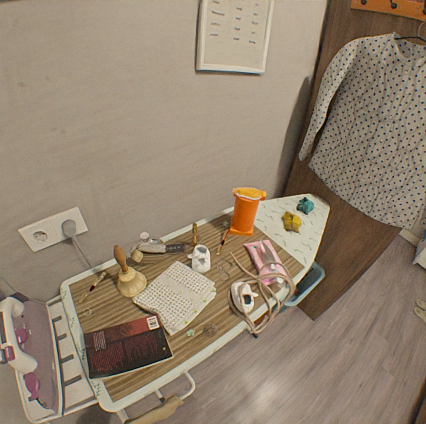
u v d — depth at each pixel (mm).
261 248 628
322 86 665
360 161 679
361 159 672
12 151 309
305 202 818
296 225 719
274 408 850
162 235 748
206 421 790
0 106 251
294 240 694
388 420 687
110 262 565
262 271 564
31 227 408
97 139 423
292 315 1319
